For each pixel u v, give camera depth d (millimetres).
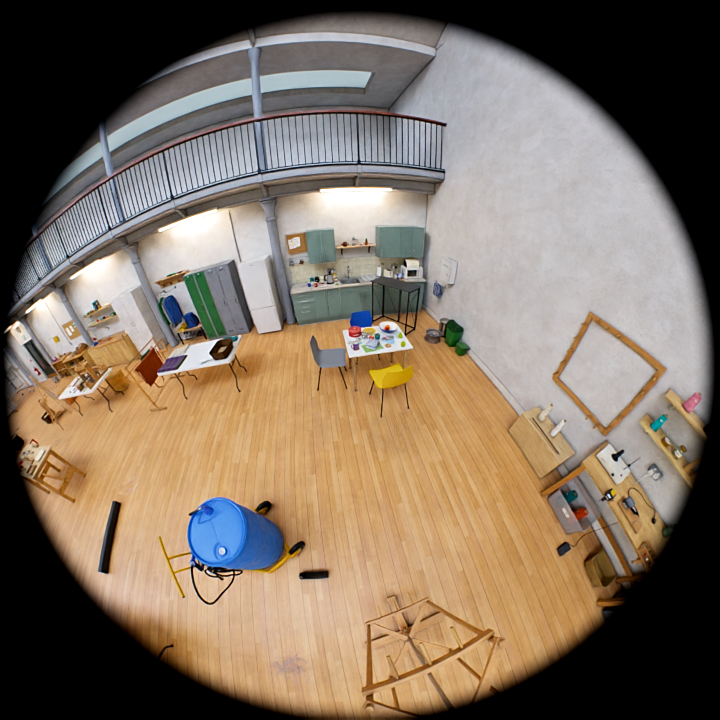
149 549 1265
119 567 958
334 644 905
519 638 693
